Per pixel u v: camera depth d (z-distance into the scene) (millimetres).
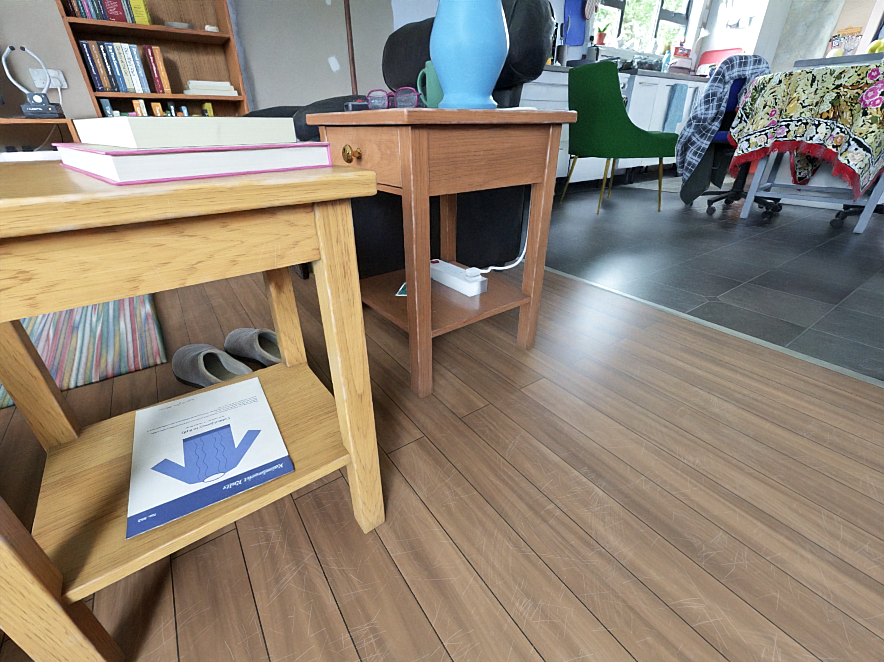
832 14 4049
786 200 2858
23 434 762
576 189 3573
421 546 555
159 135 300
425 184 659
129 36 1892
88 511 432
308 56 2362
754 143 2164
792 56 4381
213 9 2027
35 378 482
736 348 1037
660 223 2338
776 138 2034
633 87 3249
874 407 819
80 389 892
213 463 487
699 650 443
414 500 623
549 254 1795
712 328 1138
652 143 2384
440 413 811
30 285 262
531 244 916
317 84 2446
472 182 726
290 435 536
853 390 871
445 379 919
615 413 807
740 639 452
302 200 324
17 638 335
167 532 409
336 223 369
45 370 502
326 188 332
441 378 922
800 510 602
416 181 647
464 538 565
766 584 506
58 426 515
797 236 2053
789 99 1977
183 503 435
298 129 982
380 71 2631
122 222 260
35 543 343
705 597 493
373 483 540
